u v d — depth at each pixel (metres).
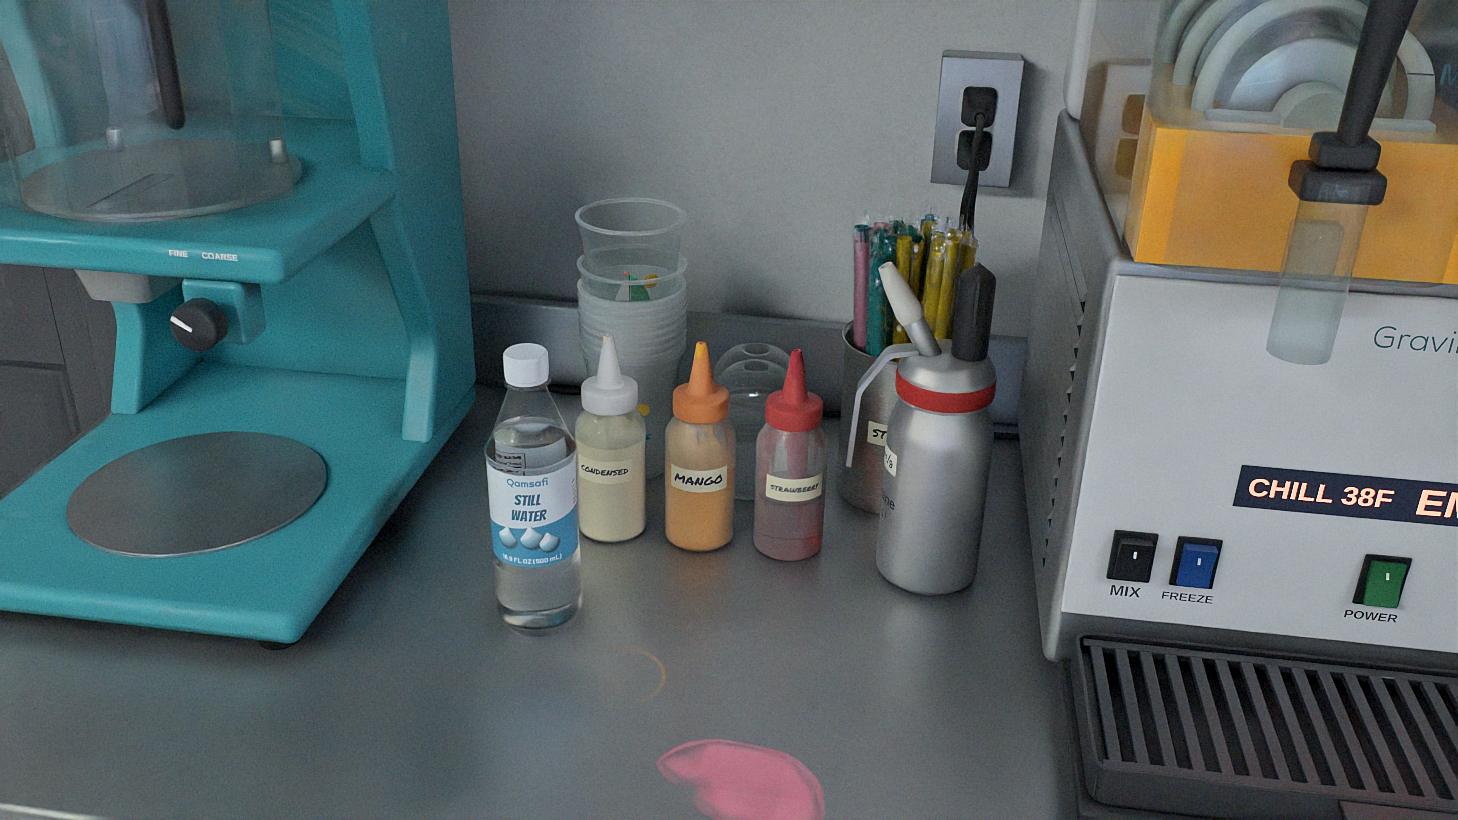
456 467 1.181
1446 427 0.769
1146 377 0.784
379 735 0.855
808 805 0.805
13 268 1.542
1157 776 0.739
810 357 1.279
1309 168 0.661
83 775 0.817
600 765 0.834
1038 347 1.078
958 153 1.151
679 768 0.832
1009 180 1.170
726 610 0.990
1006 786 0.824
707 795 0.811
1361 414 0.774
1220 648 0.849
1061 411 0.898
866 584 1.025
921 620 0.983
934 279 1.042
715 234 1.277
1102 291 0.773
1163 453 0.805
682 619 0.978
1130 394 0.791
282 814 0.790
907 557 0.997
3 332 1.585
